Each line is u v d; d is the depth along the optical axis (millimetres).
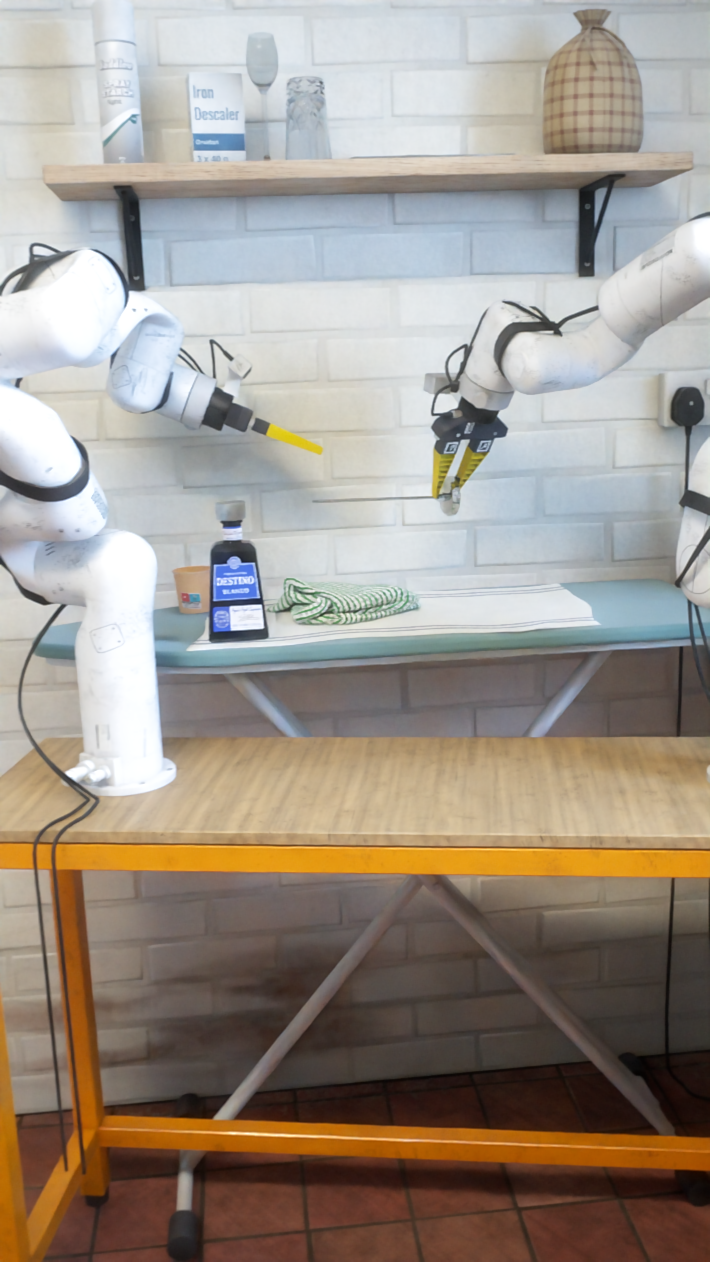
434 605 1731
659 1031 2131
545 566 1922
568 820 1308
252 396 1816
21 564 1424
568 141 1656
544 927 2061
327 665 1541
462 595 1793
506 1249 1690
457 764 1500
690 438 1899
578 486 1897
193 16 1692
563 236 1810
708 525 1264
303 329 1800
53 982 1990
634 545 1927
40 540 1366
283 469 1843
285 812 1362
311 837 1303
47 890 1952
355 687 1931
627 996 2107
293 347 1804
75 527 1336
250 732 1930
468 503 1884
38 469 1278
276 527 1861
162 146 1725
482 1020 2088
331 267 1785
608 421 1881
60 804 1412
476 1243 1704
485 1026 2091
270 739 1627
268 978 2029
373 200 1769
